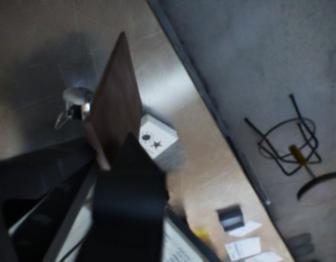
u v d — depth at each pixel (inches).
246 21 54.33
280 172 103.53
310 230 164.68
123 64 6.52
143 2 11.88
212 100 68.66
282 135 85.81
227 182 25.18
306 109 78.55
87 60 13.41
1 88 13.63
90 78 14.20
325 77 70.38
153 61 14.18
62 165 3.60
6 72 13.05
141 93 15.59
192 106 17.13
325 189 58.20
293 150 69.16
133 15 12.22
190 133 19.02
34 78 13.57
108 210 2.36
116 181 2.49
